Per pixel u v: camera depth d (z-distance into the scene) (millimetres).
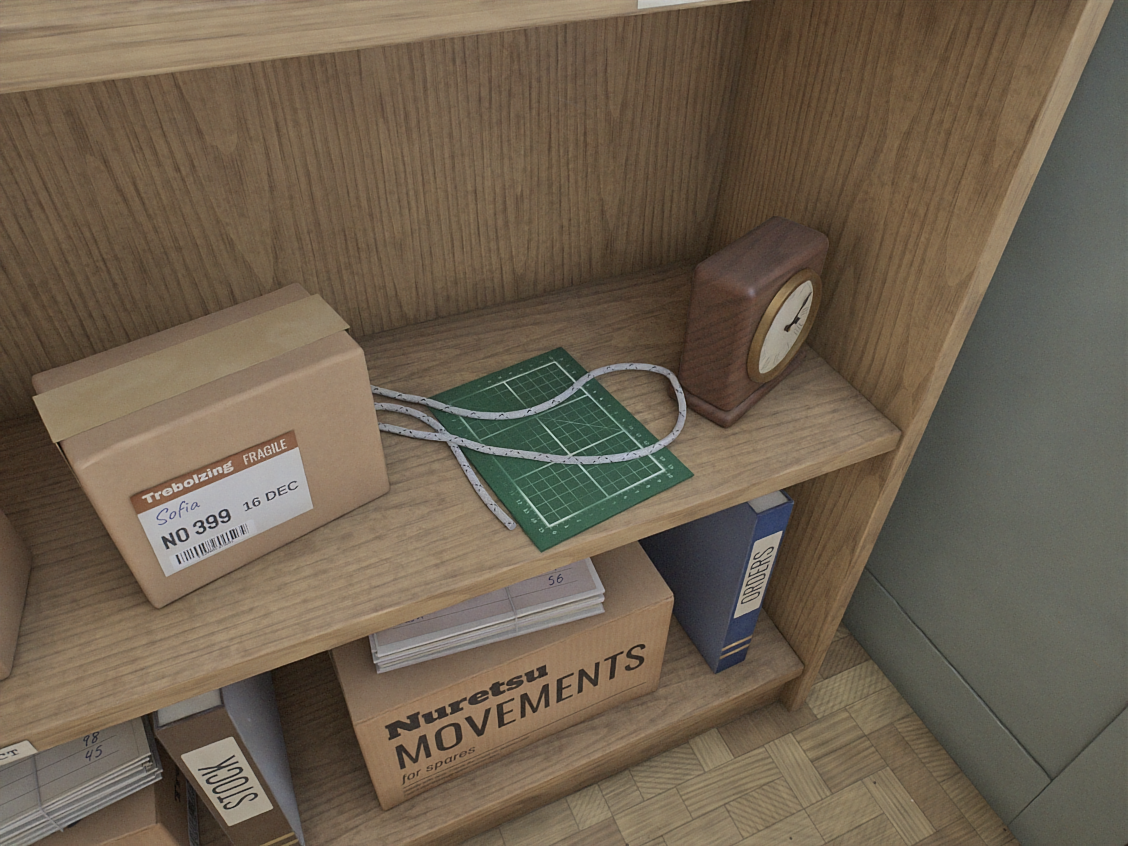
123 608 501
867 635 985
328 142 592
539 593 694
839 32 581
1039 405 676
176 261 601
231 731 560
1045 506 698
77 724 452
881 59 552
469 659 680
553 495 573
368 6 281
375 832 739
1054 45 440
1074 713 730
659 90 679
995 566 769
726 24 666
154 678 467
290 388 471
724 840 834
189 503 468
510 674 693
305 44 281
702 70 684
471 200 671
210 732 551
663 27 644
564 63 629
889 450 642
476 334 714
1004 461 725
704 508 582
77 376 463
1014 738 805
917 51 523
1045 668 747
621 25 629
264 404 465
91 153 533
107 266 583
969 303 549
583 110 661
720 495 580
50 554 530
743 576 743
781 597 879
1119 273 583
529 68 620
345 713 822
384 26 288
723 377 607
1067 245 614
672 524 578
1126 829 706
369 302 693
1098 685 697
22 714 450
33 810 595
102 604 503
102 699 457
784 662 874
